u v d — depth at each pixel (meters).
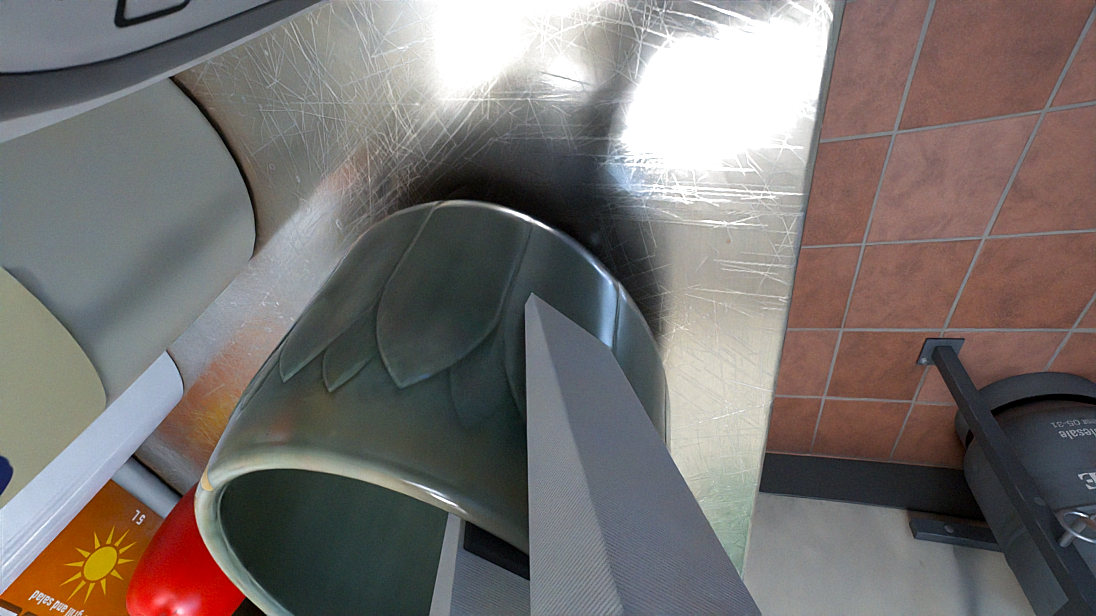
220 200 0.143
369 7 0.113
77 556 0.273
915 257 1.008
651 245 0.131
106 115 0.121
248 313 0.193
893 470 1.329
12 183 0.104
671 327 0.145
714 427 0.165
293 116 0.135
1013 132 0.854
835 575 1.194
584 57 0.108
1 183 0.103
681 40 0.102
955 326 1.075
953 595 1.127
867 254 1.027
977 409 0.986
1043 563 0.935
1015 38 0.786
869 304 1.091
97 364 0.116
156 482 0.310
